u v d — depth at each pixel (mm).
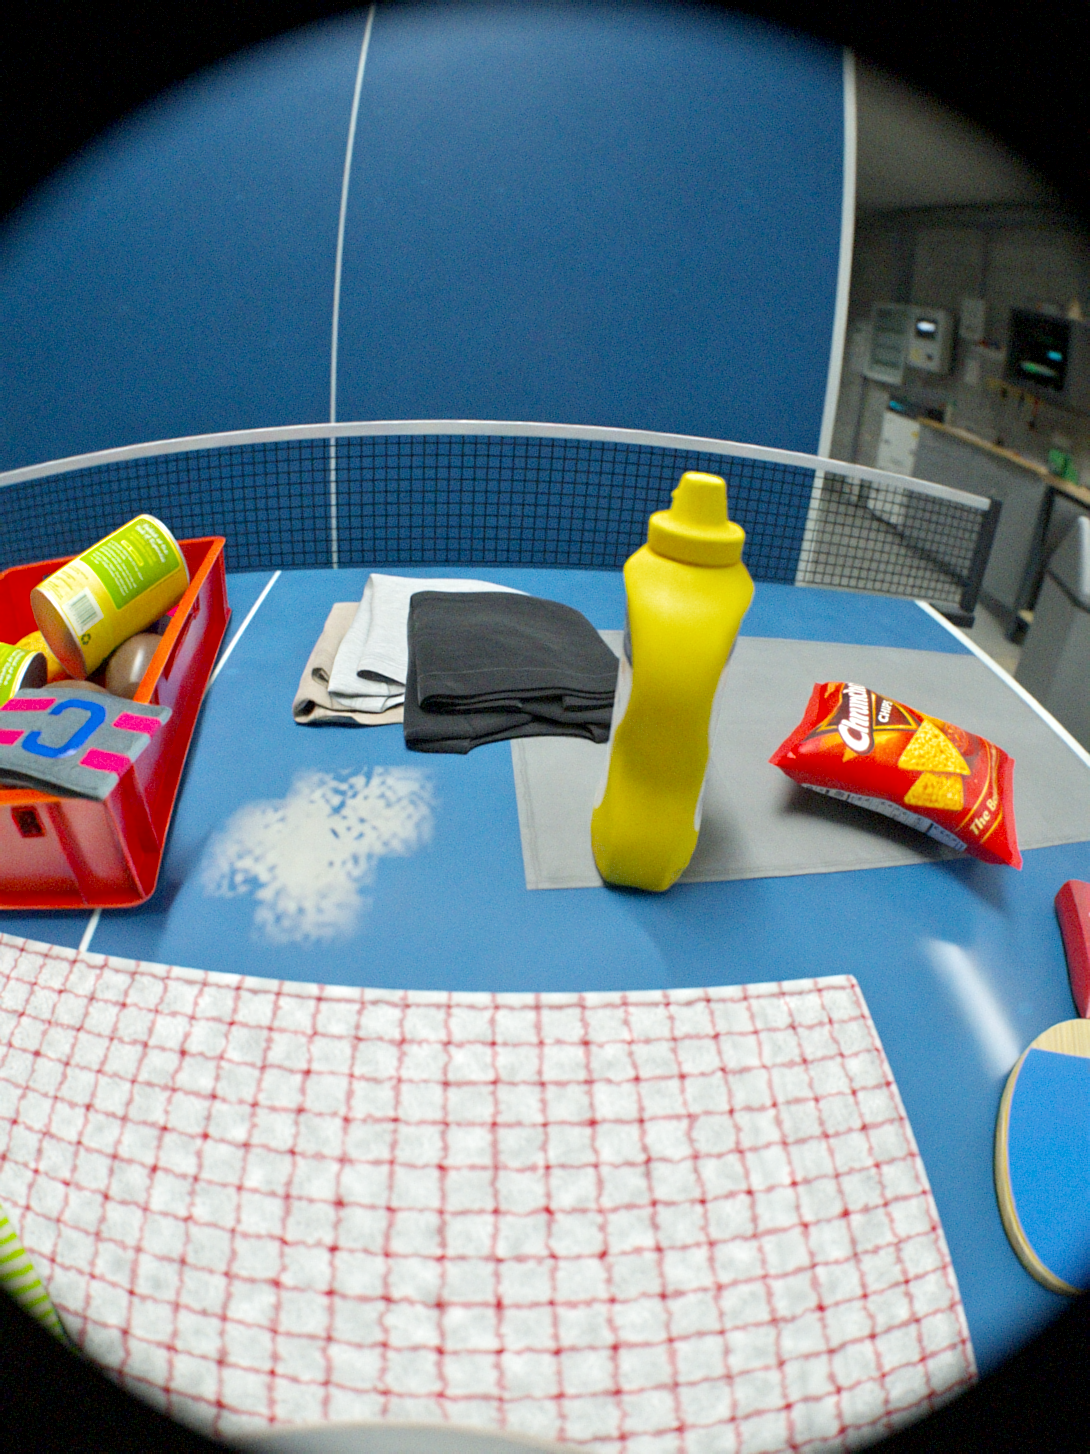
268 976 278
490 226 740
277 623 564
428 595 529
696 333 853
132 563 388
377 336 814
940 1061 254
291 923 305
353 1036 255
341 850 348
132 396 791
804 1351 149
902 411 4029
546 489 970
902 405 4013
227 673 490
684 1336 159
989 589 3128
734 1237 191
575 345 854
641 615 272
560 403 900
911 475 3732
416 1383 140
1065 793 438
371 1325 156
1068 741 511
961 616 770
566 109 636
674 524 271
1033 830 397
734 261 789
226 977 269
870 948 313
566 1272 181
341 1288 166
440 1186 206
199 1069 229
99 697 294
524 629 507
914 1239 180
